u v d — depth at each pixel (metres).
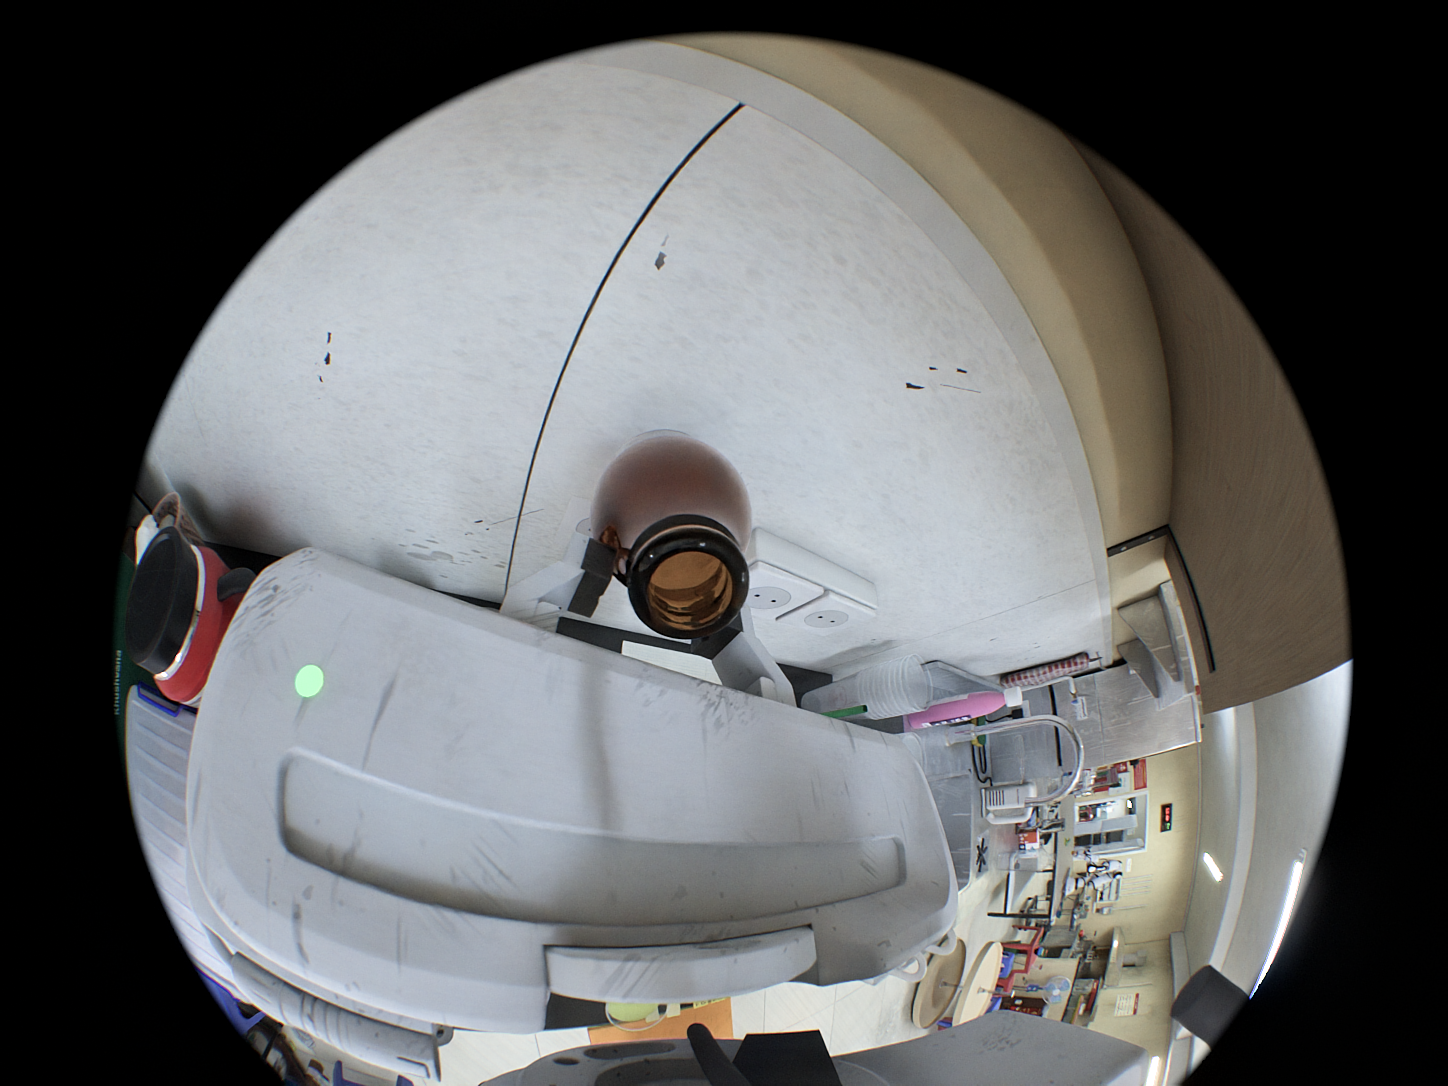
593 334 0.147
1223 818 1.481
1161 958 1.670
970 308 0.115
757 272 0.118
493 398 0.175
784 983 1.331
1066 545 0.303
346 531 0.259
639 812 0.061
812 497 0.288
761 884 0.068
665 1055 0.055
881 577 0.410
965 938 2.373
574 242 0.092
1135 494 0.210
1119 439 0.163
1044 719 0.663
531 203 0.063
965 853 0.876
